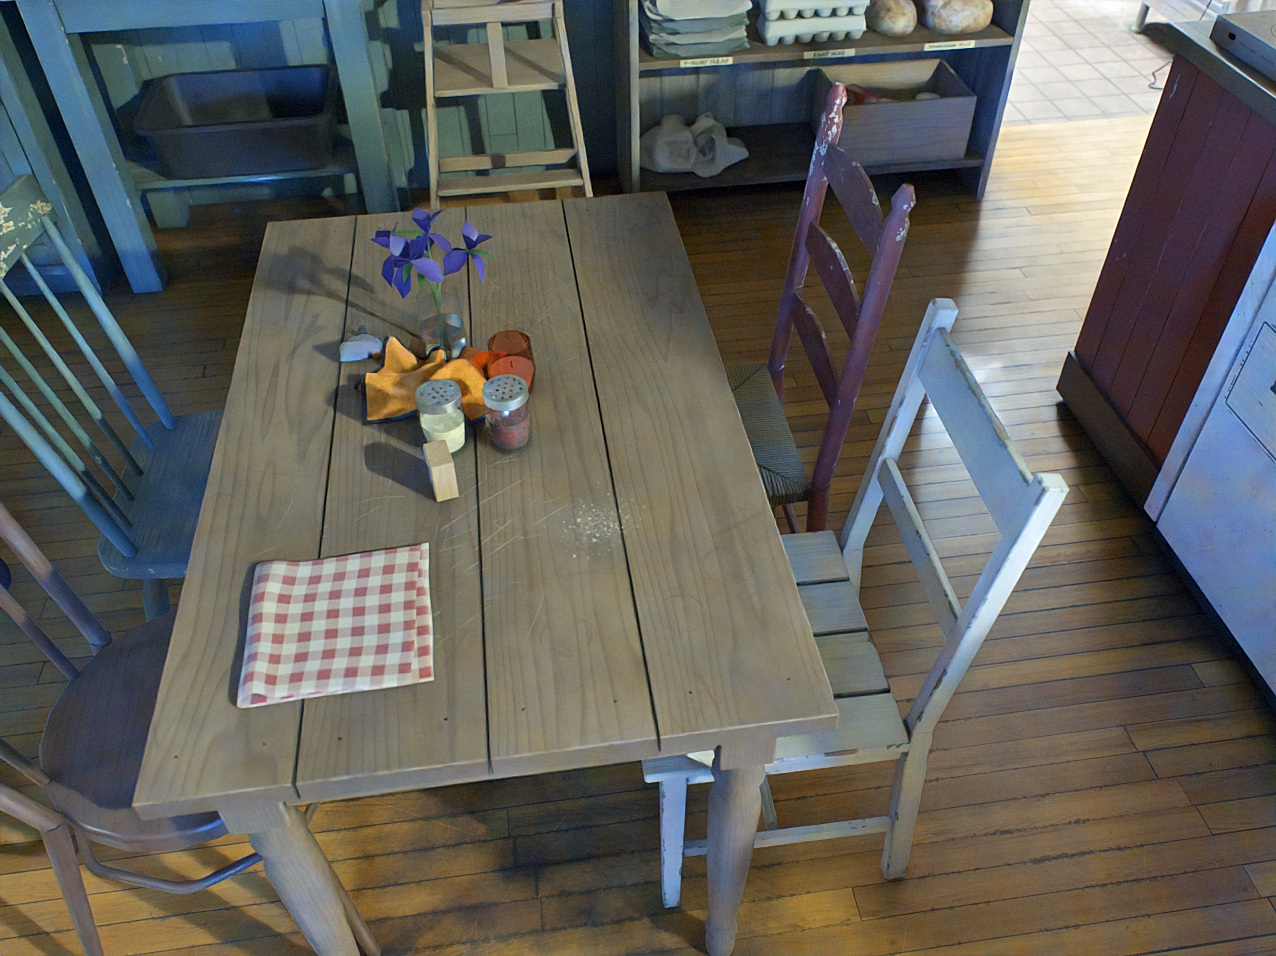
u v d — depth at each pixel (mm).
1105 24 4488
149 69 3123
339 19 2612
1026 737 1926
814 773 1877
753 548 1263
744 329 2880
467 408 1458
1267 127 1833
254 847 1220
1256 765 1878
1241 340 1904
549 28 3204
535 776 1880
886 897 1710
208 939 1674
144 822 1337
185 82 3048
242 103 3104
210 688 1123
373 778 1050
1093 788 1849
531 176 2971
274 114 3136
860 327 1545
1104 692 1996
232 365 2789
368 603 1202
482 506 1321
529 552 1263
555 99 3358
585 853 1772
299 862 1254
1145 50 4275
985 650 2072
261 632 1161
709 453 1389
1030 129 3759
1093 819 1806
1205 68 1944
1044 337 2835
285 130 2843
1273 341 1814
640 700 1105
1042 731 1935
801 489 1767
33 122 2693
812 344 1792
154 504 1765
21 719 1982
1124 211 2286
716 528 1288
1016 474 1182
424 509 1319
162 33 3060
